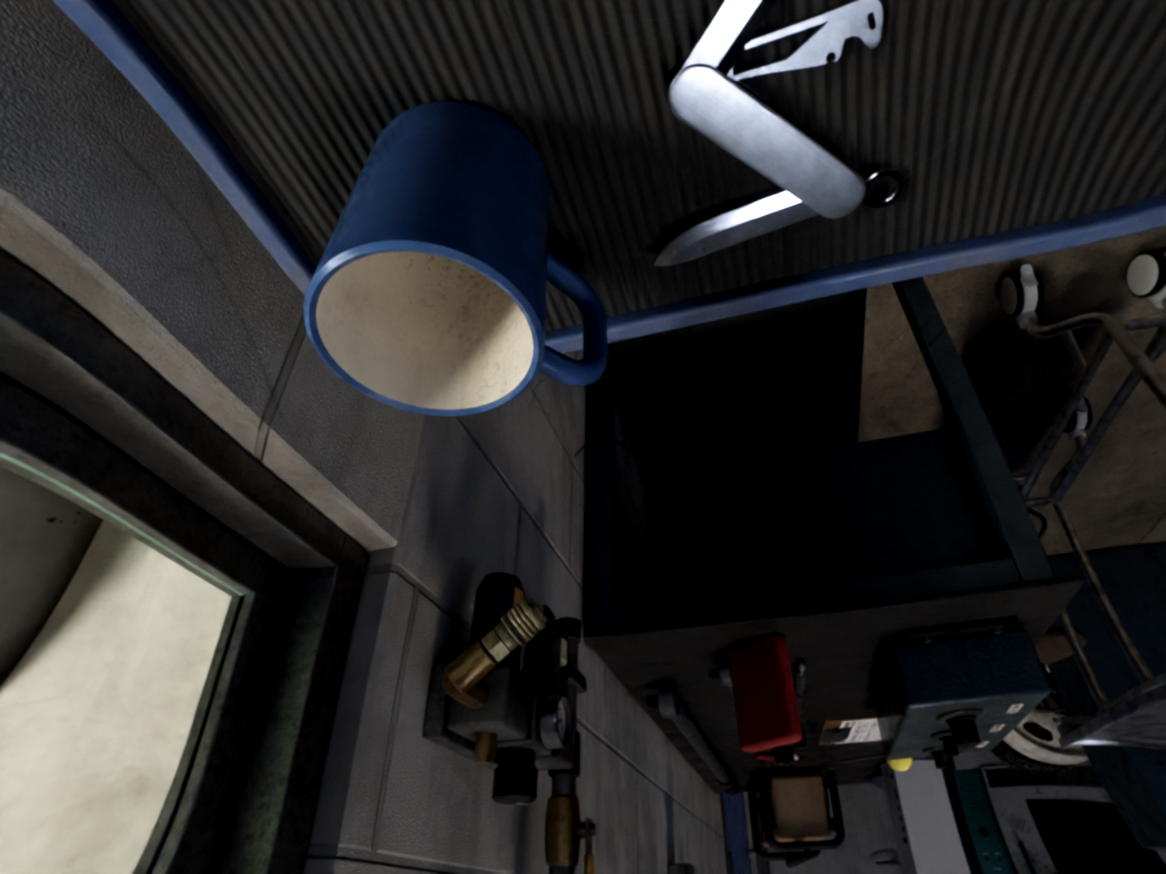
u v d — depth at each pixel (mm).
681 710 1158
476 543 680
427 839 500
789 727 878
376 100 251
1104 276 1528
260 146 265
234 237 404
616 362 1461
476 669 488
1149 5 231
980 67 239
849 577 984
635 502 1640
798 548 1033
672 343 1414
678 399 1564
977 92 247
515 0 222
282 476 448
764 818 1707
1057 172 273
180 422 372
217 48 234
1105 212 288
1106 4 228
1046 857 4455
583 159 272
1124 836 5069
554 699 586
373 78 244
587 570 1054
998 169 273
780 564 1026
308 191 282
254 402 400
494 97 251
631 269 317
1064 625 1654
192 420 381
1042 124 257
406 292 281
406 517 555
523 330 258
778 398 1563
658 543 1109
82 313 321
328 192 283
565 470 1057
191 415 380
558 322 345
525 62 240
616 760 1067
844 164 262
